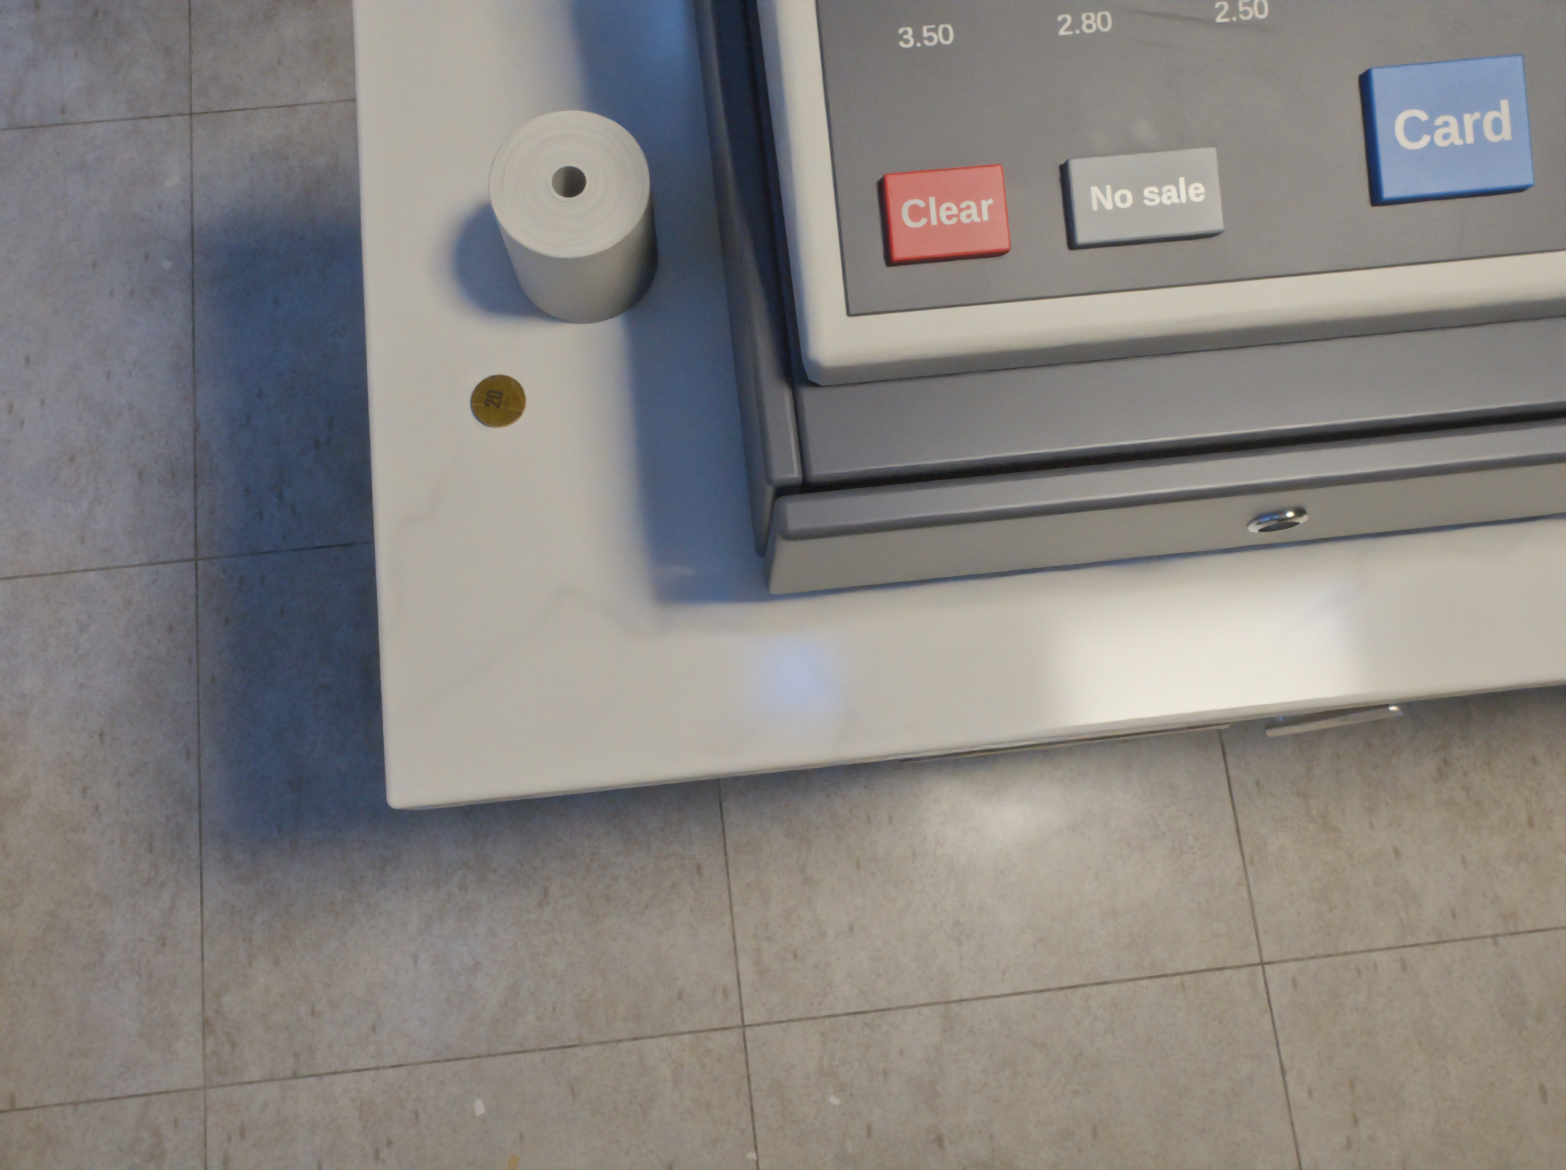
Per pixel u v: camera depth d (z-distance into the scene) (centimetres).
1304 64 34.6
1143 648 45.3
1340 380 36.5
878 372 35.4
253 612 137.7
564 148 42.9
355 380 143.9
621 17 50.6
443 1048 128.2
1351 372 36.6
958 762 135.7
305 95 151.8
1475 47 34.9
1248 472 36.1
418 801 43.6
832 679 44.8
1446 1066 129.8
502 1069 127.9
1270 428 36.1
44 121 150.3
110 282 145.9
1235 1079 129.1
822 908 132.1
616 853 132.9
